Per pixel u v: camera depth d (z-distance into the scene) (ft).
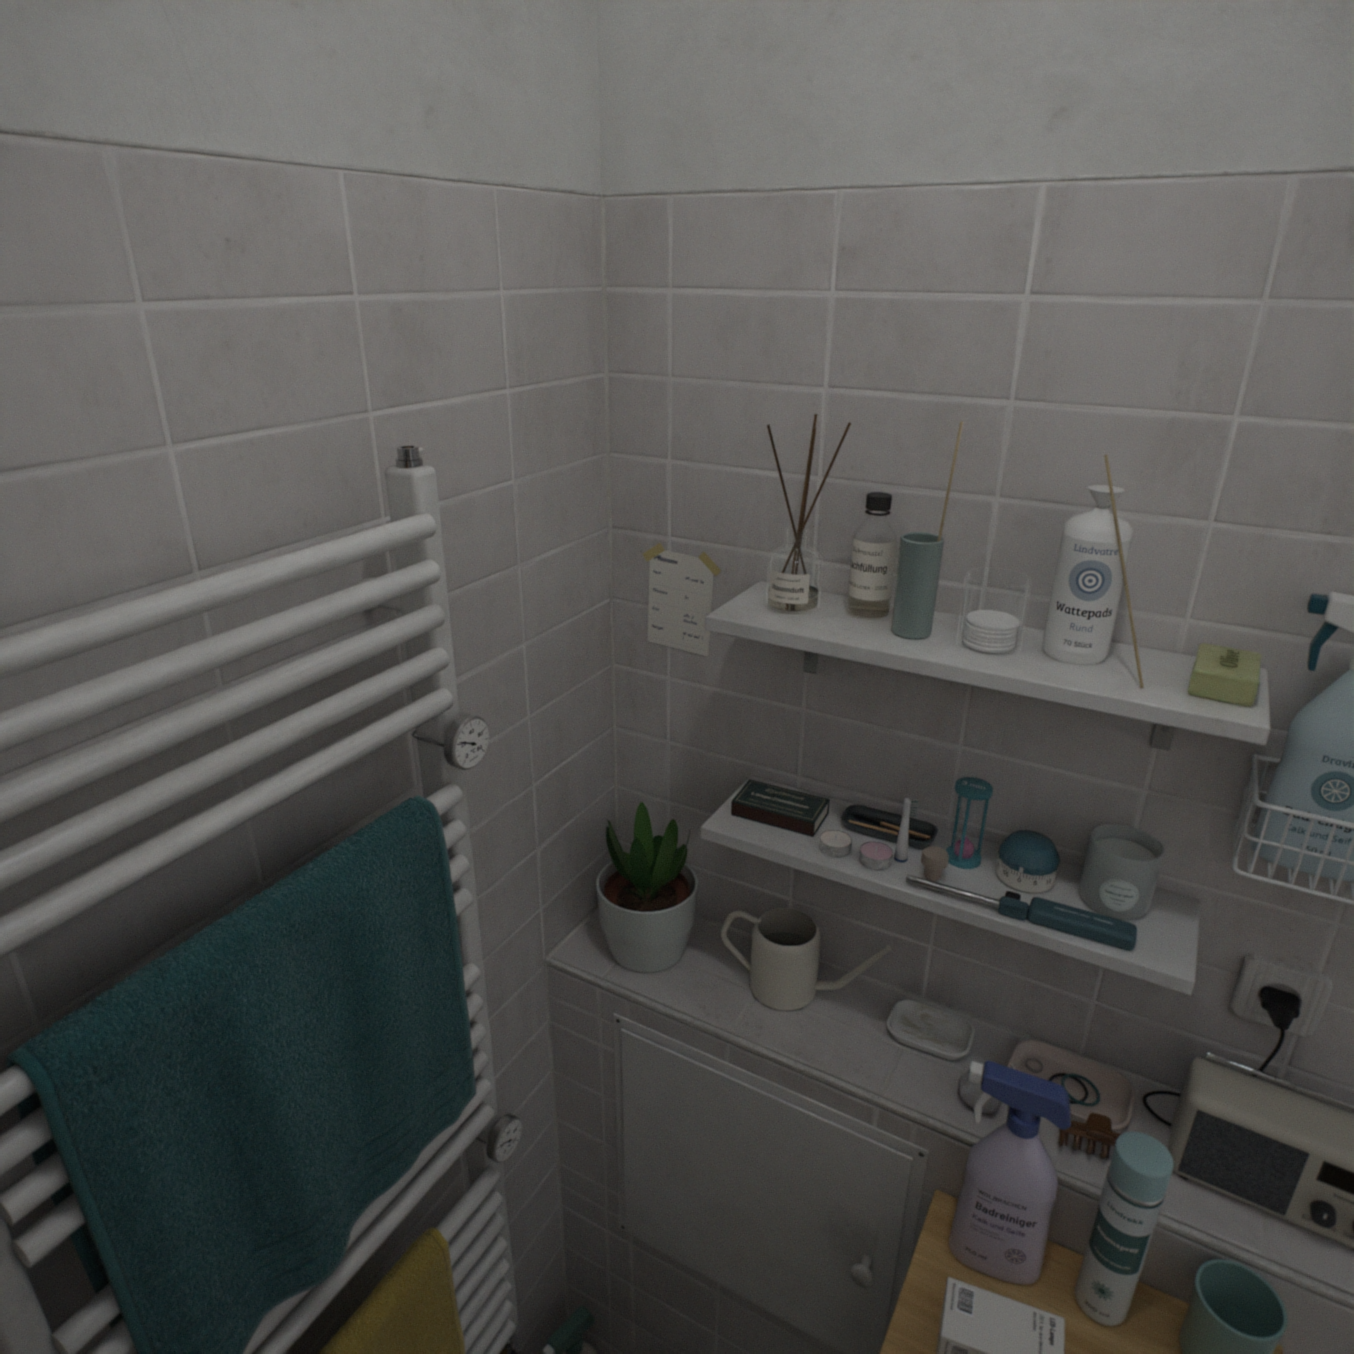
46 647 1.796
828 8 2.986
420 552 2.721
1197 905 3.353
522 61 3.084
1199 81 2.595
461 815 3.123
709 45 3.206
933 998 4.136
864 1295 4.056
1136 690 2.852
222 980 2.283
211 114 2.225
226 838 2.679
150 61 2.083
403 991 2.839
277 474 2.580
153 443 2.259
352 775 3.063
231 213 2.312
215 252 2.296
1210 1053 3.339
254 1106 2.418
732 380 3.588
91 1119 2.050
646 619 4.192
